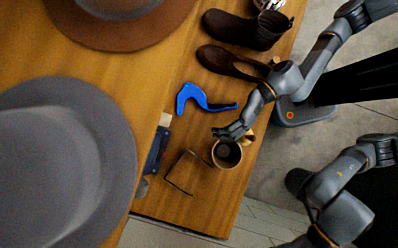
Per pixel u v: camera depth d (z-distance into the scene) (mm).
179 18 374
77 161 290
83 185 296
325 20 1880
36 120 281
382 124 1928
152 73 380
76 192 288
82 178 294
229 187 924
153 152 760
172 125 904
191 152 869
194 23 906
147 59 379
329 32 713
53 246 363
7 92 356
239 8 919
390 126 1934
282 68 605
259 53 927
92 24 363
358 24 711
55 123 290
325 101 1506
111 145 368
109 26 365
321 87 1514
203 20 881
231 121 922
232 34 853
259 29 758
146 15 365
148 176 900
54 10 359
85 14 361
